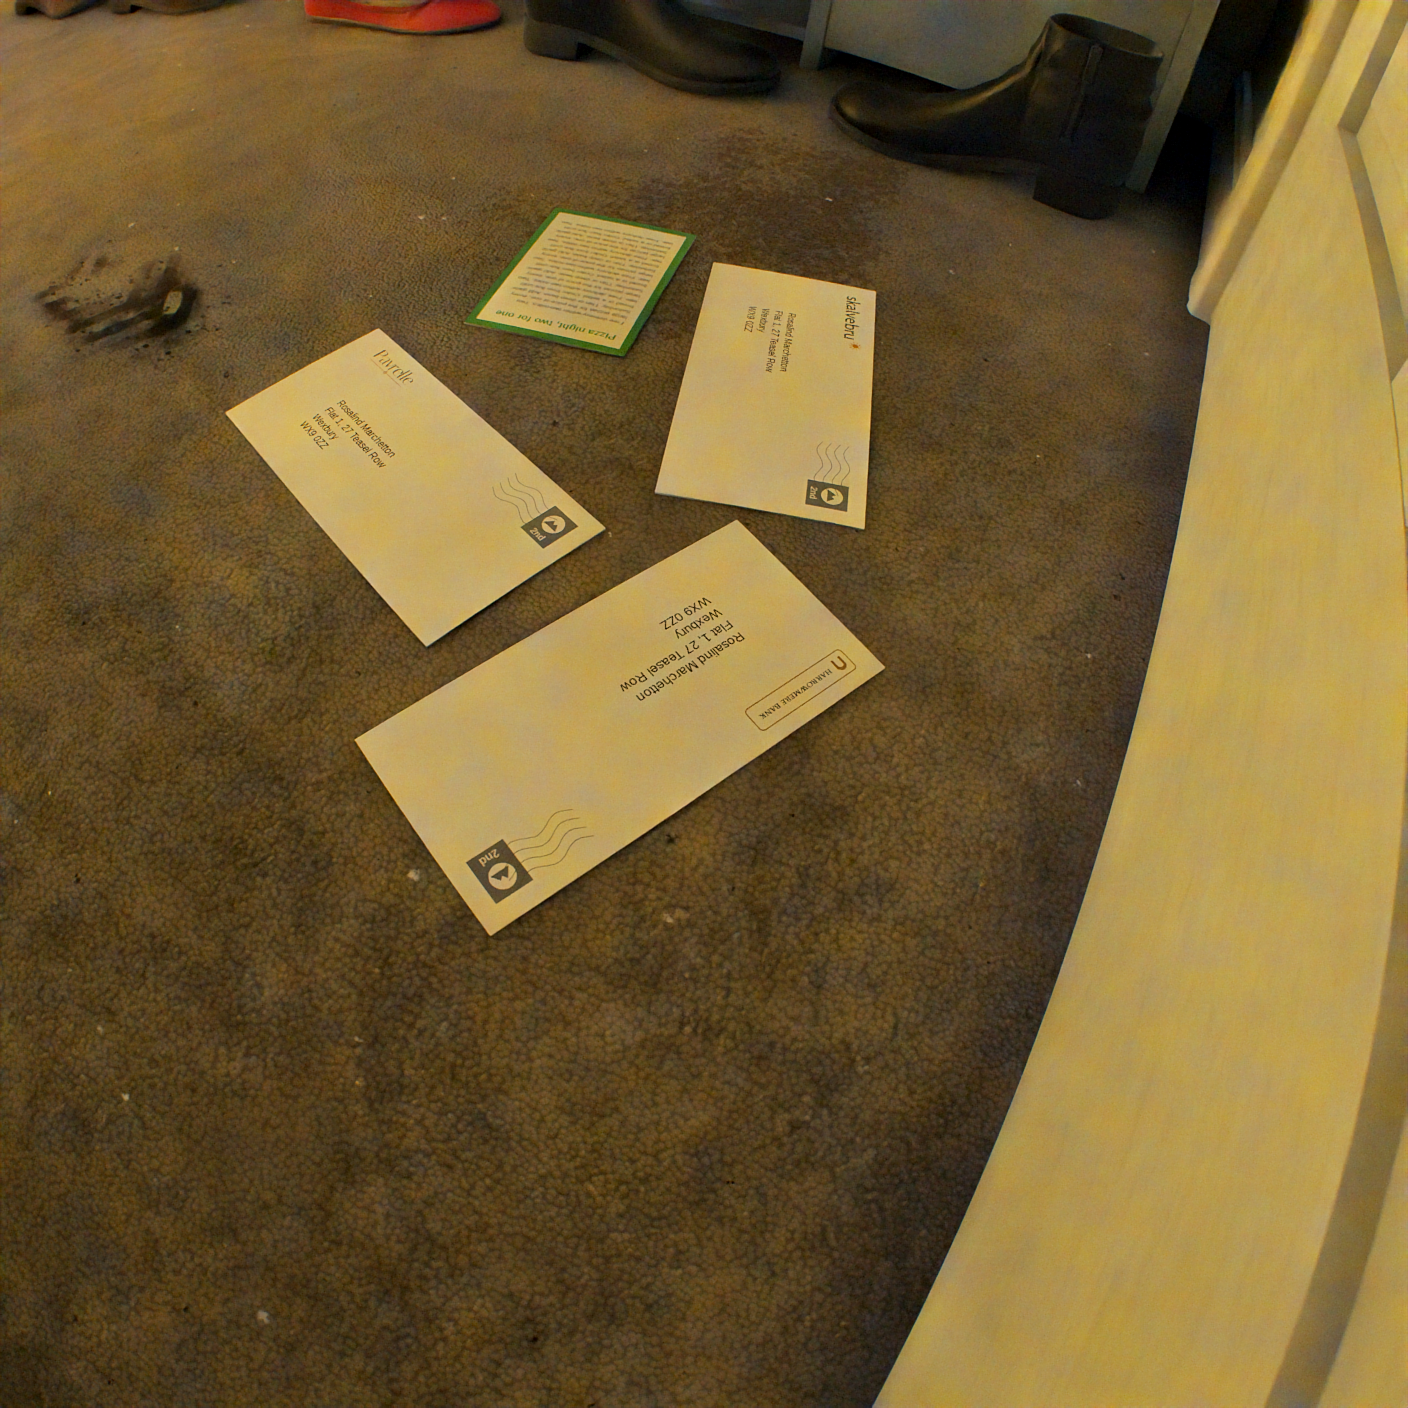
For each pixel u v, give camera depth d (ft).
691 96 2.564
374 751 1.410
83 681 1.411
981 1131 1.220
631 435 1.786
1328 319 1.210
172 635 1.474
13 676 1.397
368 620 1.527
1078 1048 1.081
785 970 1.316
